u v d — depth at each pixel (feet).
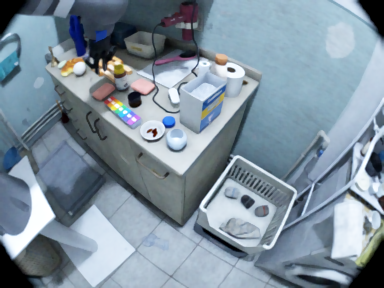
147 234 4.071
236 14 2.335
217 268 3.645
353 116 2.095
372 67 1.468
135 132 2.153
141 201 4.558
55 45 4.410
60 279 2.947
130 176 3.747
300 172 3.513
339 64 1.836
